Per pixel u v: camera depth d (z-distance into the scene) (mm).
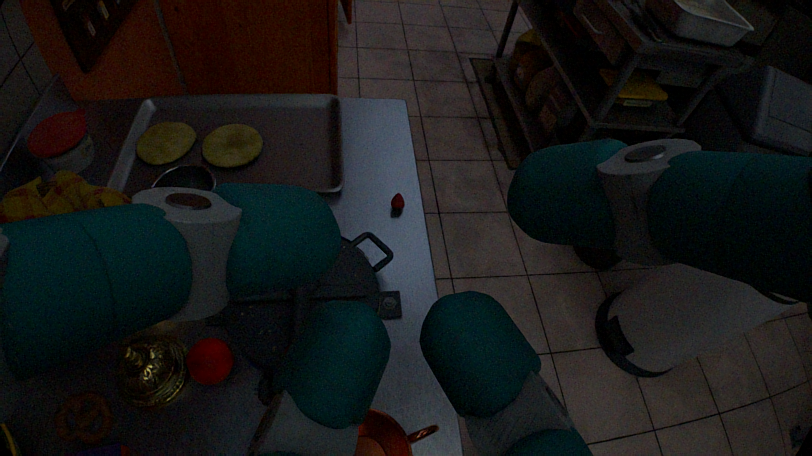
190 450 428
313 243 69
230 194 63
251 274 62
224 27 1260
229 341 508
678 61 1234
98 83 869
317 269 72
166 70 1257
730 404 1378
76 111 632
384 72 2335
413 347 533
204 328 514
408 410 486
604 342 1478
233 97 760
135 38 1035
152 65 1152
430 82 2328
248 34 1293
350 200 667
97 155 662
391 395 494
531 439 64
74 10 725
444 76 2381
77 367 459
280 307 492
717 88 1567
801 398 1401
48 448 395
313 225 70
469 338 75
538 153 78
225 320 475
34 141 579
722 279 1004
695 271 1092
